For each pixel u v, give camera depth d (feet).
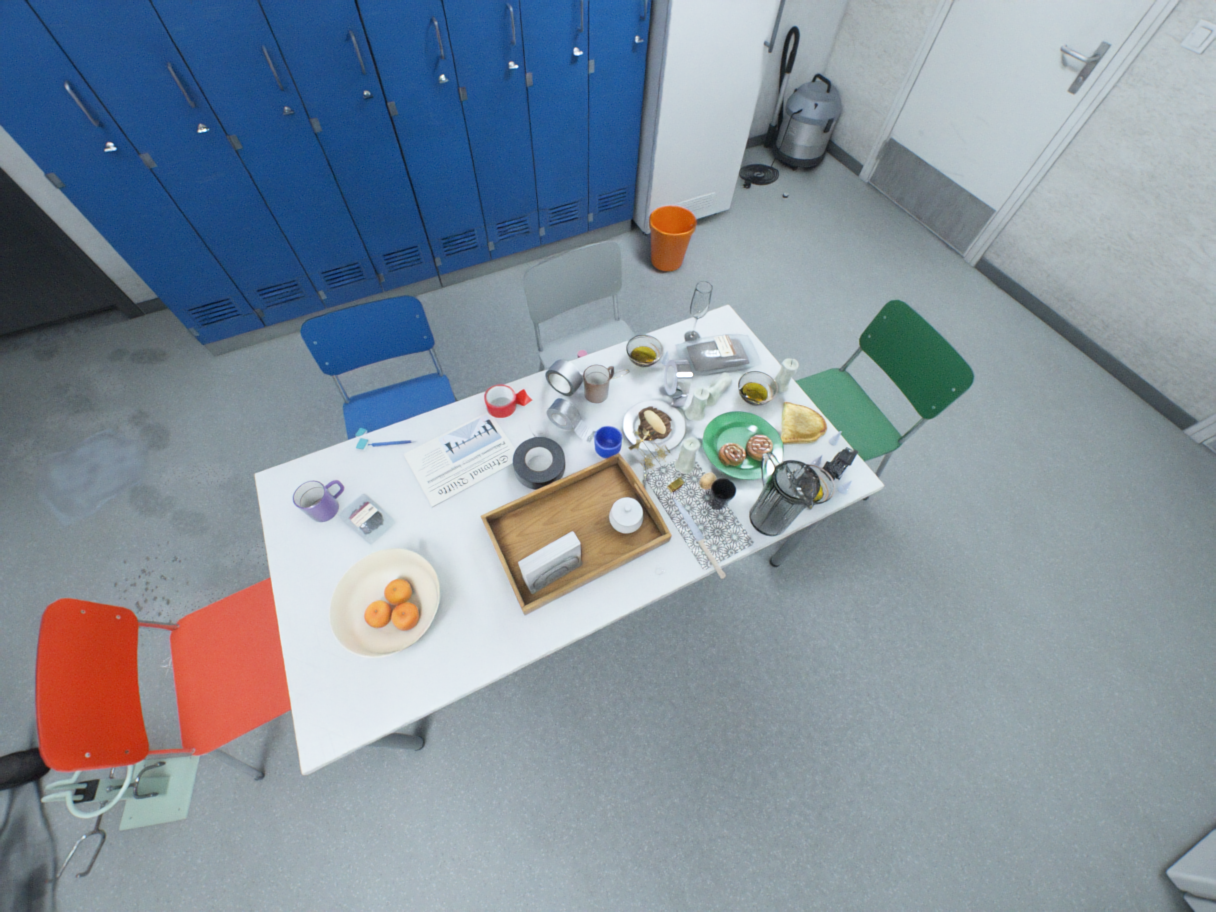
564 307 6.628
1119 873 5.252
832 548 7.037
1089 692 6.131
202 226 7.052
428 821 5.418
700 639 6.400
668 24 7.303
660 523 4.430
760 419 5.109
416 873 5.196
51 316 8.895
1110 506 7.410
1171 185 7.258
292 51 6.052
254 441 7.834
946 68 9.253
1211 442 7.847
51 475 7.493
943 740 5.855
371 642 3.965
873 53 10.361
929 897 5.139
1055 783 5.651
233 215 7.113
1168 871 5.133
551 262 6.104
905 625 6.513
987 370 8.714
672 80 7.937
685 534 4.534
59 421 7.988
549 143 8.282
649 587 4.294
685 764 5.708
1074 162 8.131
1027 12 7.963
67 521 7.126
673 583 4.314
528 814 5.458
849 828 5.424
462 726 5.879
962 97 9.191
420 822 5.413
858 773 5.680
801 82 11.453
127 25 5.331
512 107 7.608
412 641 3.940
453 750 5.755
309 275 8.246
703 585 6.753
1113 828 5.447
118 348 8.773
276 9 5.720
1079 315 8.816
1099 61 7.440
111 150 5.959
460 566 4.371
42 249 8.113
